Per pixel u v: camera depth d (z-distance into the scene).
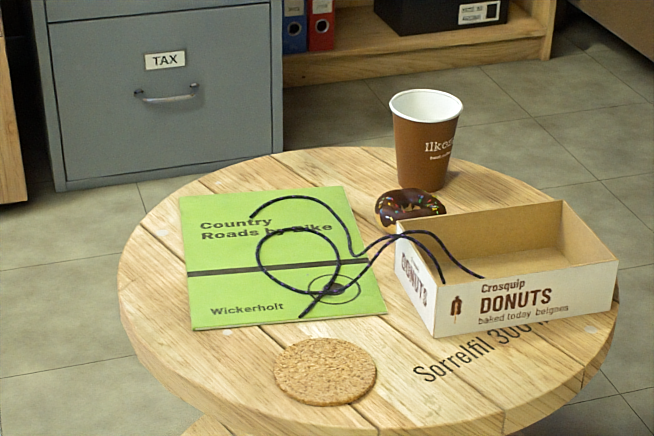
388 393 1.060
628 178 2.294
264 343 1.123
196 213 1.329
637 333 1.841
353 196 1.379
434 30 2.725
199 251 1.258
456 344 1.127
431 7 2.690
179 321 1.153
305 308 1.167
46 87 2.091
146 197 2.199
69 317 1.857
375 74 2.707
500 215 1.238
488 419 1.038
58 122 2.136
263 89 2.230
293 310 1.164
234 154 2.286
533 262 1.252
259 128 2.273
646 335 1.837
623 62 2.811
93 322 1.846
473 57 2.767
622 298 1.926
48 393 1.691
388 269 1.241
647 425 1.648
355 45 2.654
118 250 2.034
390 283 1.218
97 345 1.793
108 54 2.095
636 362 1.775
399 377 1.081
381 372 1.087
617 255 2.043
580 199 2.217
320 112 2.539
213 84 2.192
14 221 2.115
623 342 1.819
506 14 2.772
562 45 2.902
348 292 1.193
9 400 1.676
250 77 2.208
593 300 1.166
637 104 2.600
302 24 2.575
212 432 1.572
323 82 2.675
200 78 2.177
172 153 2.242
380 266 1.246
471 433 1.040
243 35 2.158
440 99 1.390
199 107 2.208
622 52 2.867
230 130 2.255
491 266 1.244
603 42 2.923
